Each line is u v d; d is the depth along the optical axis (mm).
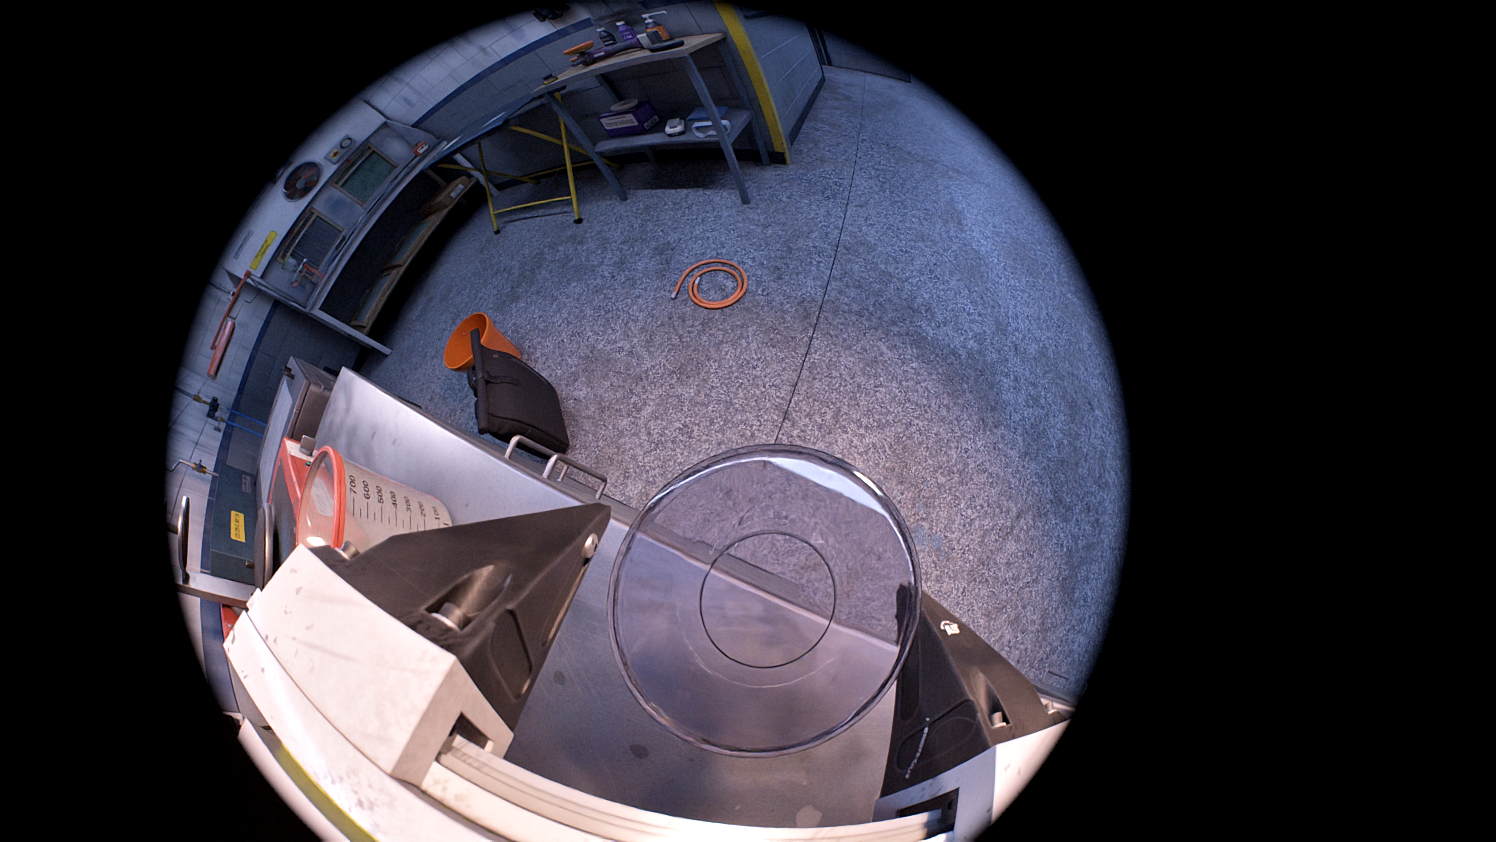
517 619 59
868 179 1146
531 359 1562
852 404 1035
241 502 581
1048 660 534
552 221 1829
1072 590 546
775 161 1340
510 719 62
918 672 66
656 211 1530
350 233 1501
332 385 682
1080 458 606
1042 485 697
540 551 74
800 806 146
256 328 1377
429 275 2328
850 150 1214
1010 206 772
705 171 1501
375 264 2150
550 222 1834
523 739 222
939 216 977
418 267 2513
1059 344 678
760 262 1257
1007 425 794
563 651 226
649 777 185
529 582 63
